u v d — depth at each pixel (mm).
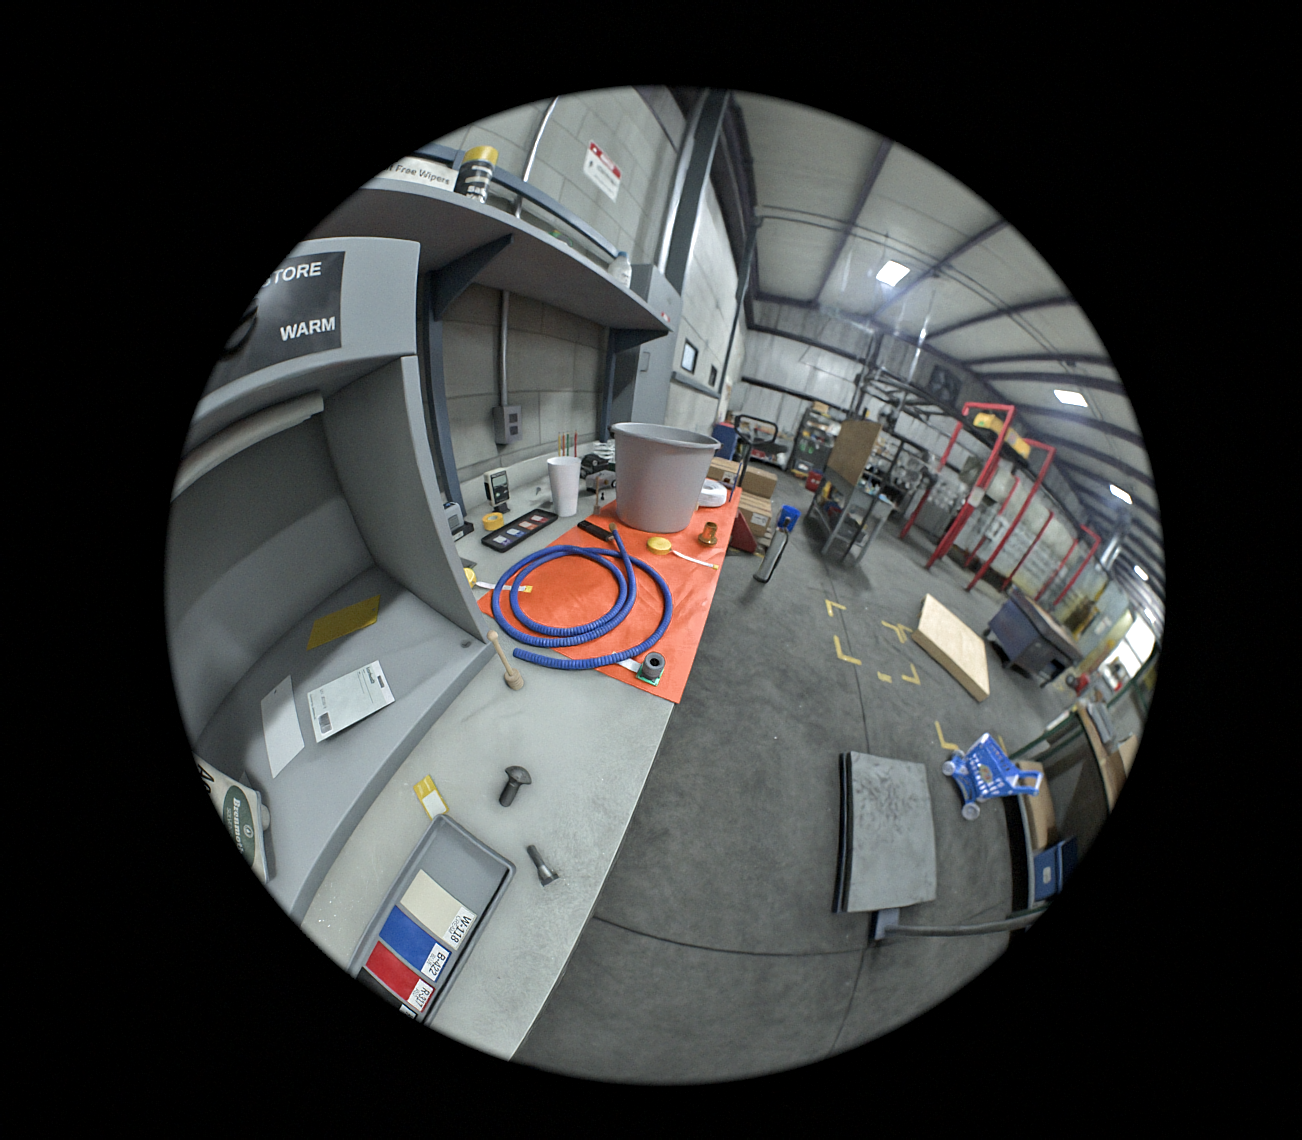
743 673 1433
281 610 186
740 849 737
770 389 5963
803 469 6311
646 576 528
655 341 1006
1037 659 1378
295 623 215
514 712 279
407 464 159
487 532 566
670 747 1060
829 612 2007
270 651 158
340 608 274
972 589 3463
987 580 4463
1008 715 1213
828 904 519
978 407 2168
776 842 756
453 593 258
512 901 124
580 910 134
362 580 332
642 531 669
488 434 632
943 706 1327
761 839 768
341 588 303
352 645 240
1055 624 1436
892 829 680
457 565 232
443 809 169
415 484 170
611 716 304
